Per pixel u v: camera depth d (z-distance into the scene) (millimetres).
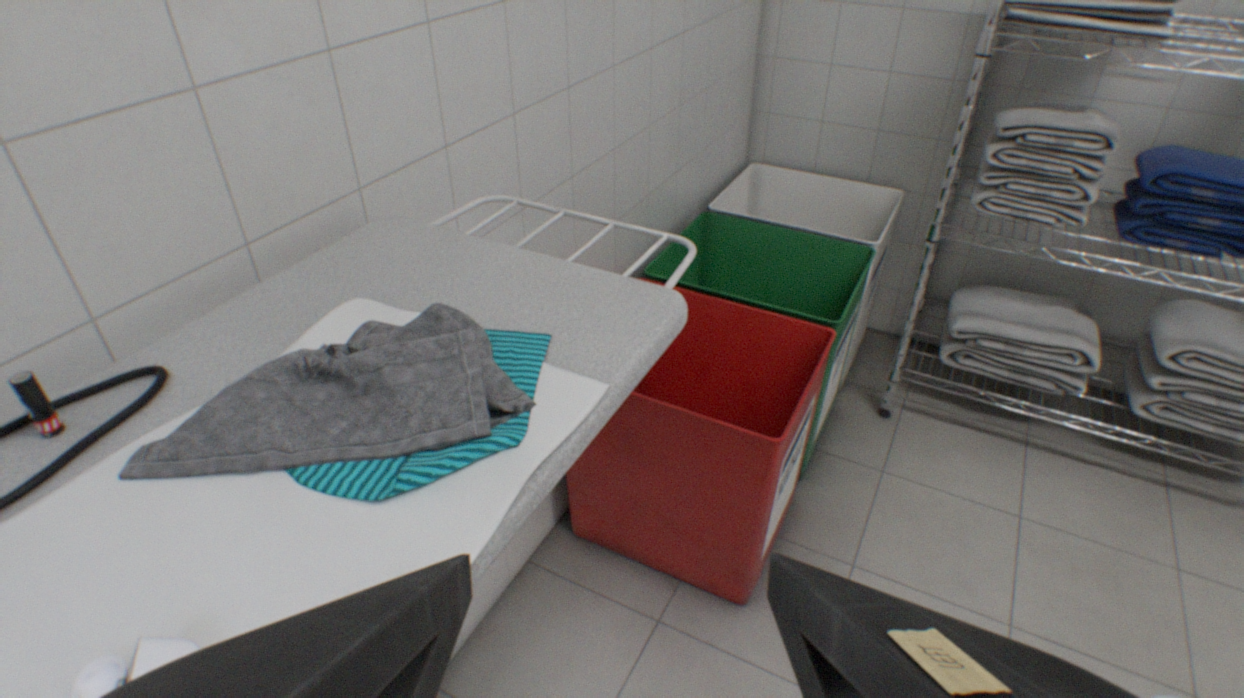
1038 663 83
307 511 439
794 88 1905
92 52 524
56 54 505
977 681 78
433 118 869
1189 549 1491
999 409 1859
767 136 2009
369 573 401
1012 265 1877
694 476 1235
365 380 496
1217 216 1359
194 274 645
